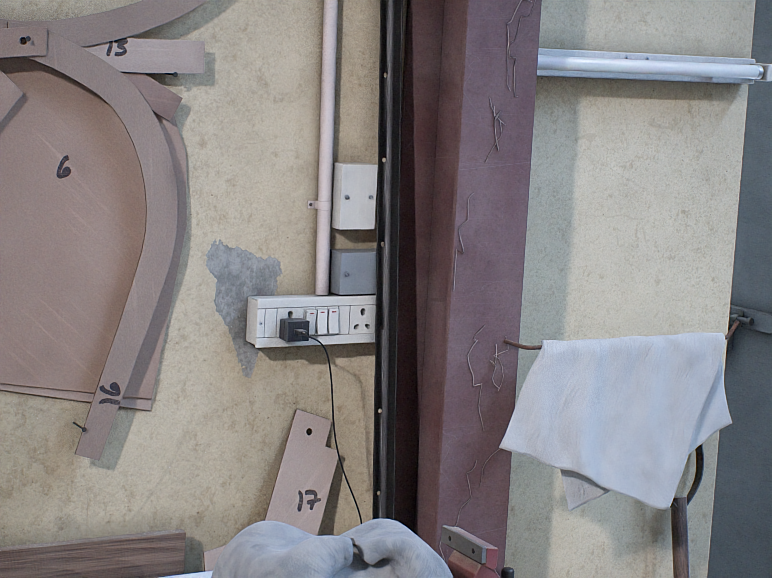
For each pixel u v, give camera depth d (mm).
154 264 2906
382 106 3079
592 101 3340
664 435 3185
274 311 3022
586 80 3326
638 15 3362
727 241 3558
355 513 3225
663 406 3172
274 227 3052
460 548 2804
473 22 2940
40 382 2875
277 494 3097
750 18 3497
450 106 3123
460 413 3051
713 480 3640
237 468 3091
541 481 3422
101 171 2870
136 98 2845
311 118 3054
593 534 3507
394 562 2440
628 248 3437
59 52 2770
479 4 2940
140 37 2878
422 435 3240
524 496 3408
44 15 2794
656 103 3416
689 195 3491
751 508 4940
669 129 3441
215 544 3093
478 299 3032
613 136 3377
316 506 3133
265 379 3090
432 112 3158
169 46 2869
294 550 2350
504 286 3054
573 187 3350
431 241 3193
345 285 3082
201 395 3034
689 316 3540
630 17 3353
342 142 3091
